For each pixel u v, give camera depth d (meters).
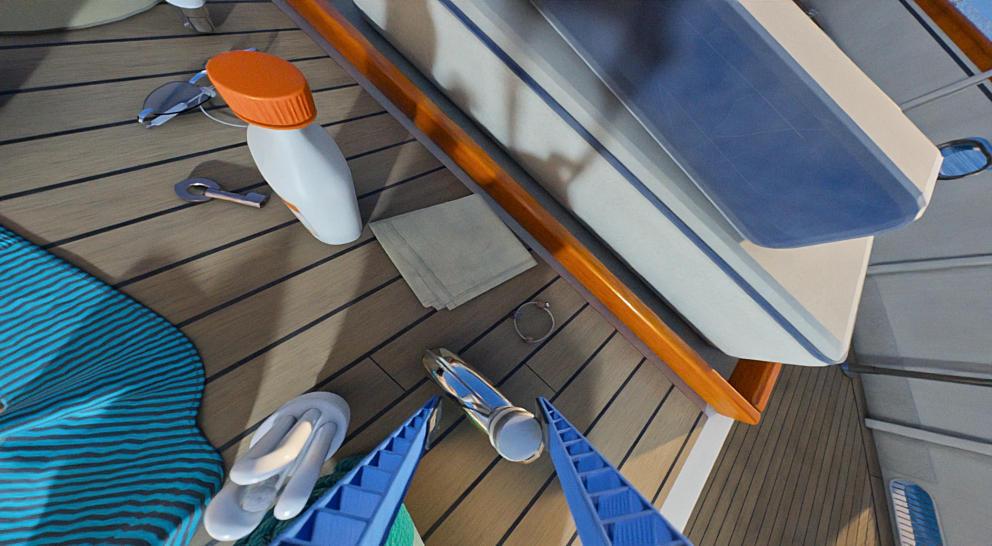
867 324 1.534
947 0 1.693
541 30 0.272
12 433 0.138
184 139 0.236
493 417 0.145
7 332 0.165
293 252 0.234
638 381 0.305
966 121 1.549
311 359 0.212
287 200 0.156
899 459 1.230
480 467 0.225
